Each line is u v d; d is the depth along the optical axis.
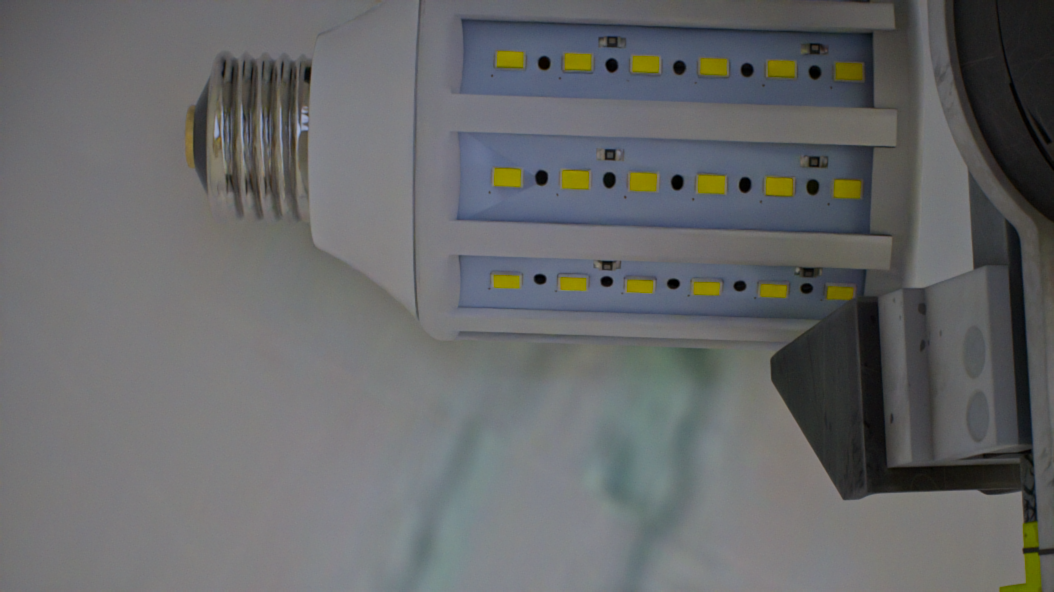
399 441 0.522
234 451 0.522
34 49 0.527
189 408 0.522
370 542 0.520
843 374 0.433
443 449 0.522
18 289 0.524
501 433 0.522
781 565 0.520
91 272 0.524
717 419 0.522
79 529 0.520
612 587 0.520
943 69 0.398
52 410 0.522
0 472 0.521
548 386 0.523
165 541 0.520
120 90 0.526
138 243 0.524
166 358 0.523
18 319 0.523
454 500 0.521
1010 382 0.405
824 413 0.447
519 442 0.522
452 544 0.521
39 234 0.524
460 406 0.522
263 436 0.522
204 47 0.527
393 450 0.522
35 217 0.525
